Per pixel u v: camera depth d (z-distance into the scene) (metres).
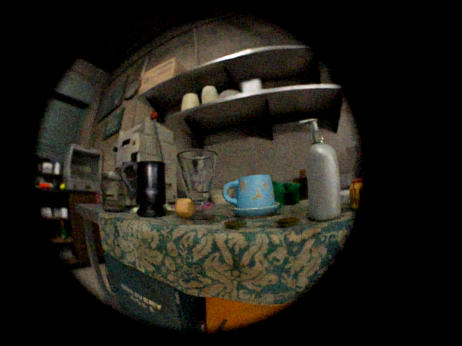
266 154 0.733
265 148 0.739
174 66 0.817
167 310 0.289
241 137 0.812
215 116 0.733
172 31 1.418
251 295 0.138
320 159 0.157
